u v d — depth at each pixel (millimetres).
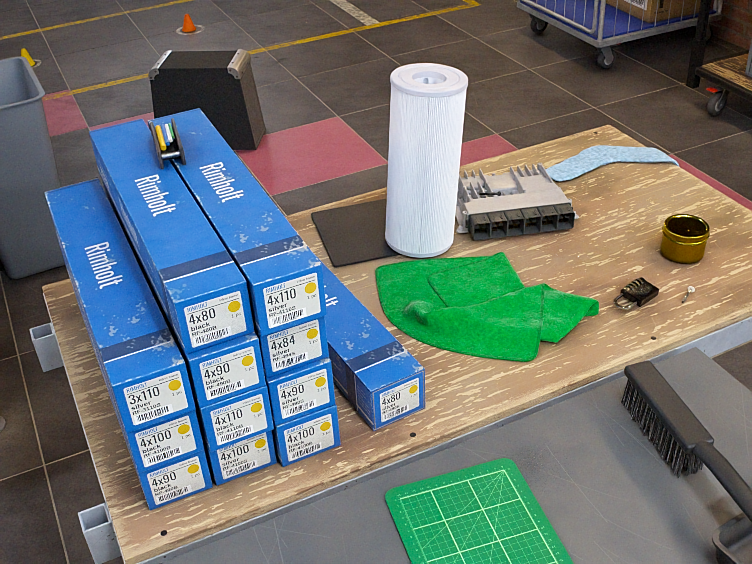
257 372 1064
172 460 1085
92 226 1260
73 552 2034
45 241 2929
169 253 1056
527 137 3632
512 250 1561
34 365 2591
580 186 1732
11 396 2484
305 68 4341
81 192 1343
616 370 1310
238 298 1010
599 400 1231
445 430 1213
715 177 3303
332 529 1072
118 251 1203
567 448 1161
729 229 1585
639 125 3679
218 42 4697
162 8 5216
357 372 1205
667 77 4069
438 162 1443
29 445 2323
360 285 1496
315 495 1150
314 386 1122
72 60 4597
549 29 4633
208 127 1333
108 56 4615
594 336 1360
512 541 1041
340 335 1272
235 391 1064
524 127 3708
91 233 1244
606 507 1078
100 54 4646
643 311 1404
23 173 2762
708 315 1388
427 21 4809
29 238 2895
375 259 1556
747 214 1623
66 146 3768
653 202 1671
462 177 1781
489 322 1372
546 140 3604
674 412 1113
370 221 1652
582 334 1365
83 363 1362
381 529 1068
